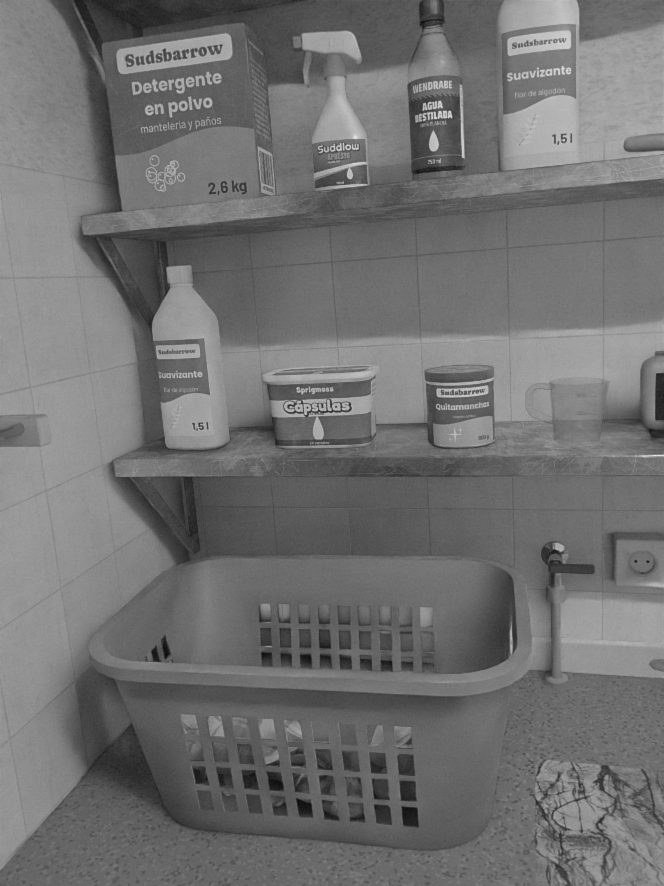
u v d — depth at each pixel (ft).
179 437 4.062
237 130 3.657
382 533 4.607
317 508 4.681
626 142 3.260
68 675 3.699
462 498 4.431
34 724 3.446
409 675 2.812
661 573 4.102
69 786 3.695
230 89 3.623
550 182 3.156
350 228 4.259
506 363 4.200
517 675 2.829
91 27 3.814
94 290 3.964
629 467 3.322
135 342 4.362
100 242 3.871
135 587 4.324
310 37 3.509
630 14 3.719
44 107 3.631
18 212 3.388
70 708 3.711
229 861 3.154
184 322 3.903
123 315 4.239
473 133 4.019
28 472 3.430
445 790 3.003
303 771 3.102
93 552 3.921
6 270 3.306
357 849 3.170
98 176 4.074
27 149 3.505
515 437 3.824
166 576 3.978
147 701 3.133
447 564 3.927
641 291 3.945
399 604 3.996
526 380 4.192
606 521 4.247
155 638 3.756
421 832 3.097
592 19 3.765
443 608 3.947
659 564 4.095
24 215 3.428
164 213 3.618
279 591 4.133
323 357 4.462
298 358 4.503
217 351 4.007
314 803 3.153
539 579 4.418
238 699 3.032
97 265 3.994
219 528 4.888
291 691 2.965
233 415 4.691
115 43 3.690
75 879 3.115
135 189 3.825
